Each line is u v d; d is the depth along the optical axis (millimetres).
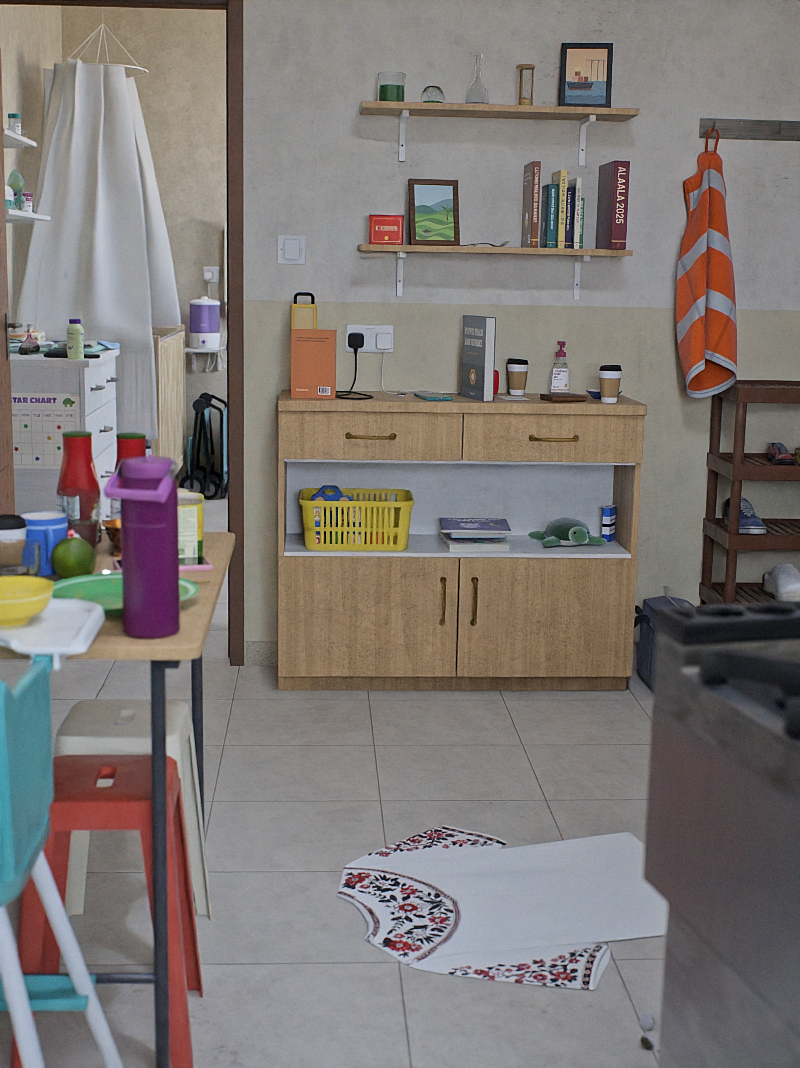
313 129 4186
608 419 4066
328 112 4179
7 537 2234
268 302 4274
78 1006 1887
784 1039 1230
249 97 4158
